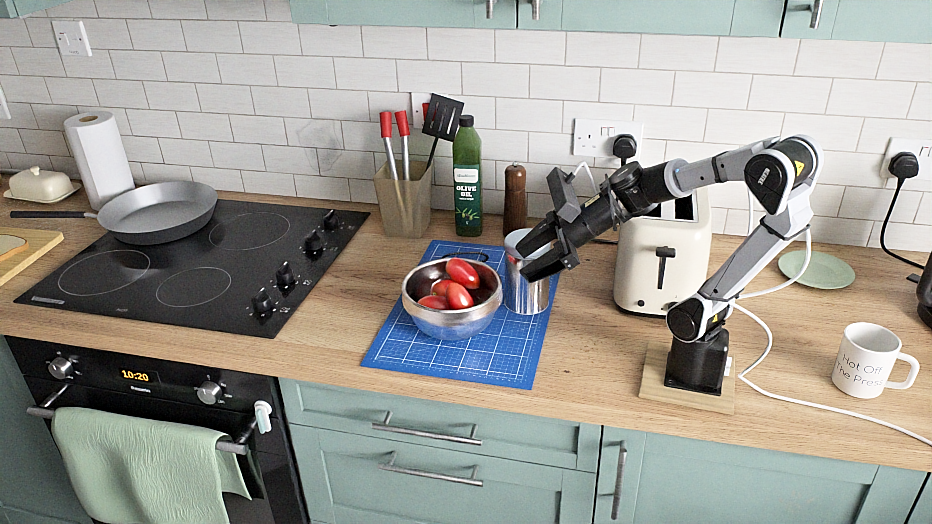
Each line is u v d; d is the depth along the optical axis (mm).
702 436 1085
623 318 1305
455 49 1493
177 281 1448
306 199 1779
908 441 1022
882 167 1403
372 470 1379
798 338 1238
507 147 1583
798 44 1327
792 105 1388
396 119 1565
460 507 1374
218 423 1371
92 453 1405
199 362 1277
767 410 1087
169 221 1674
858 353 1066
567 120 1516
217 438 1312
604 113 1489
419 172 1671
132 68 1710
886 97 1338
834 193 1459
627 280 1271
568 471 1238
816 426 1054
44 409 1402
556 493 1287
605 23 1085
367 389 1208
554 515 1320
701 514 1227
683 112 1447
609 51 1419
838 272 1404
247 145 1747
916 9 973
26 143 1918
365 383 1202
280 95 1652
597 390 1138
